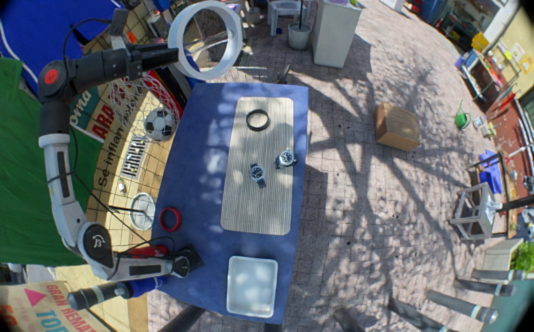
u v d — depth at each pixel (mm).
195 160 613
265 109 655
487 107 1259
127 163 1574
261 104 665
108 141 626
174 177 598
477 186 802
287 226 515
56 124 112
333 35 1318
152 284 387
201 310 842
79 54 260
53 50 153
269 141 610
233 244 511
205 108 686
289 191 550
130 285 308
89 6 194
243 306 435
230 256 498
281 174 570
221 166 598
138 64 167
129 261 228
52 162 111
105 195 623
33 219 157
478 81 1358
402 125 1207
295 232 510
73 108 389
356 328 644
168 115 767
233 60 365
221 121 657
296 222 520
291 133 614
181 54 250
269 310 419
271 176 570
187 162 613
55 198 113
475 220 669
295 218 524
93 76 148
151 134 745
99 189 584
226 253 502
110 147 644
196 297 452
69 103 141
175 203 566
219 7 248
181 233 531
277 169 576
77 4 144
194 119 673
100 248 157
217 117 665
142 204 1107
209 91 717
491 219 541
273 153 595
